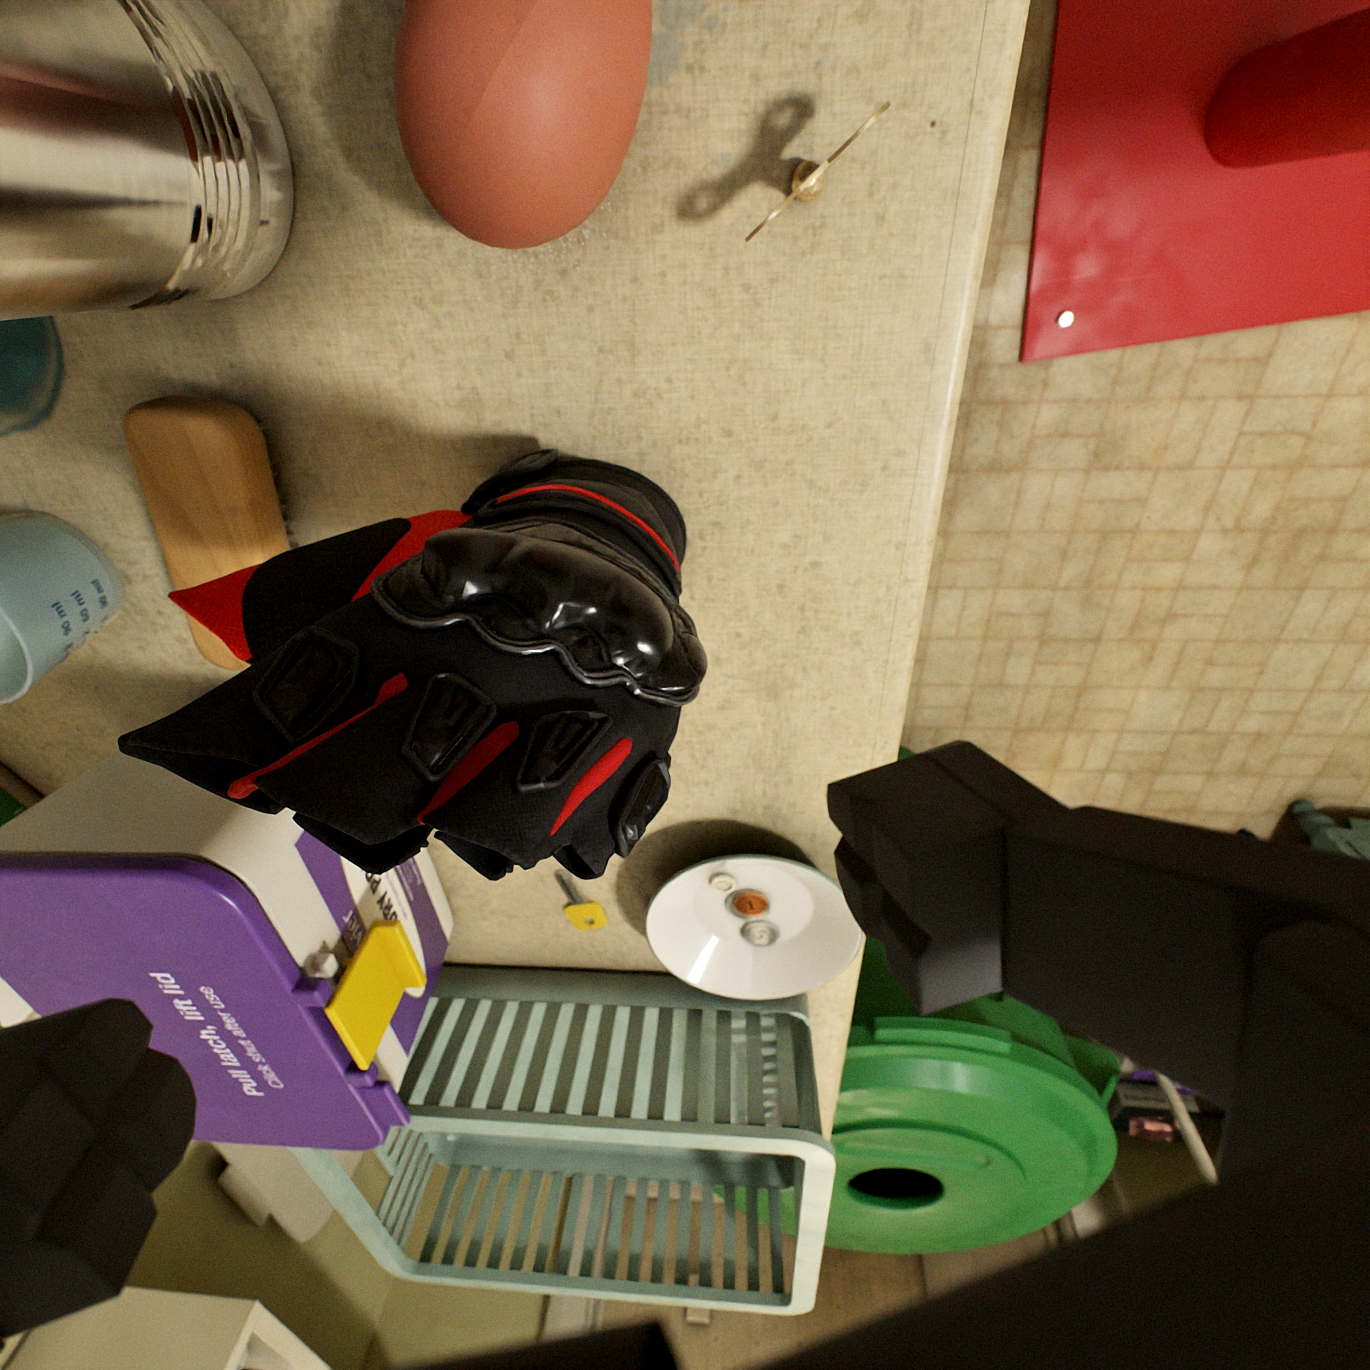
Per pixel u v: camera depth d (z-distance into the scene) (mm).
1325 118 688
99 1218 55
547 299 235
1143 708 1343
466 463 269
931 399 242
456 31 156
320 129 214
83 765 380
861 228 217
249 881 245
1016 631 1275
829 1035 464
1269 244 920
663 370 244
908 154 206
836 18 191
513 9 154
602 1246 1229
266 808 140
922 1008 62
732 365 242
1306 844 1497
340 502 282
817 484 262
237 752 128
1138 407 1052
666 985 430
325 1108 313
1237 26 810
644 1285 494
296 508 285
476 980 440
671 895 370
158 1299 577
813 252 221
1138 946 51
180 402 239
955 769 65
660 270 228
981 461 1115
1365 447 1057
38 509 295
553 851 138
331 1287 992
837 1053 476
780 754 335
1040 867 55
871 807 64
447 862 399
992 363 1036
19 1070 54
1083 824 54
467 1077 386
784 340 236
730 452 258
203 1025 280
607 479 250
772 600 290
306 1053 286
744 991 404
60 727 365
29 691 353
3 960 266
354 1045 283
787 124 204
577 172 177
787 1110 362
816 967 392
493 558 162
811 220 217
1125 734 1380
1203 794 1446
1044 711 1366
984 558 1203
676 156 211
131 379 262
